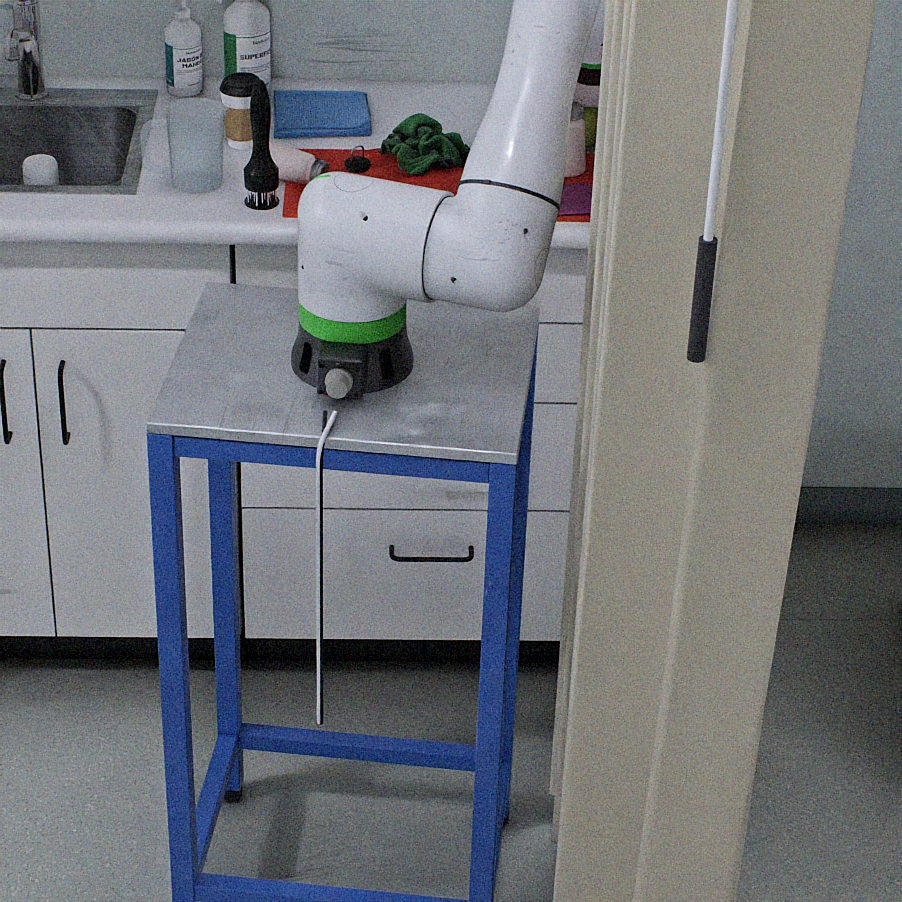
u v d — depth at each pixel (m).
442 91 3.526
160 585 2.729
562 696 2.825
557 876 2.794
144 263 3.170
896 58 3.561
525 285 2.543
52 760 3.432
